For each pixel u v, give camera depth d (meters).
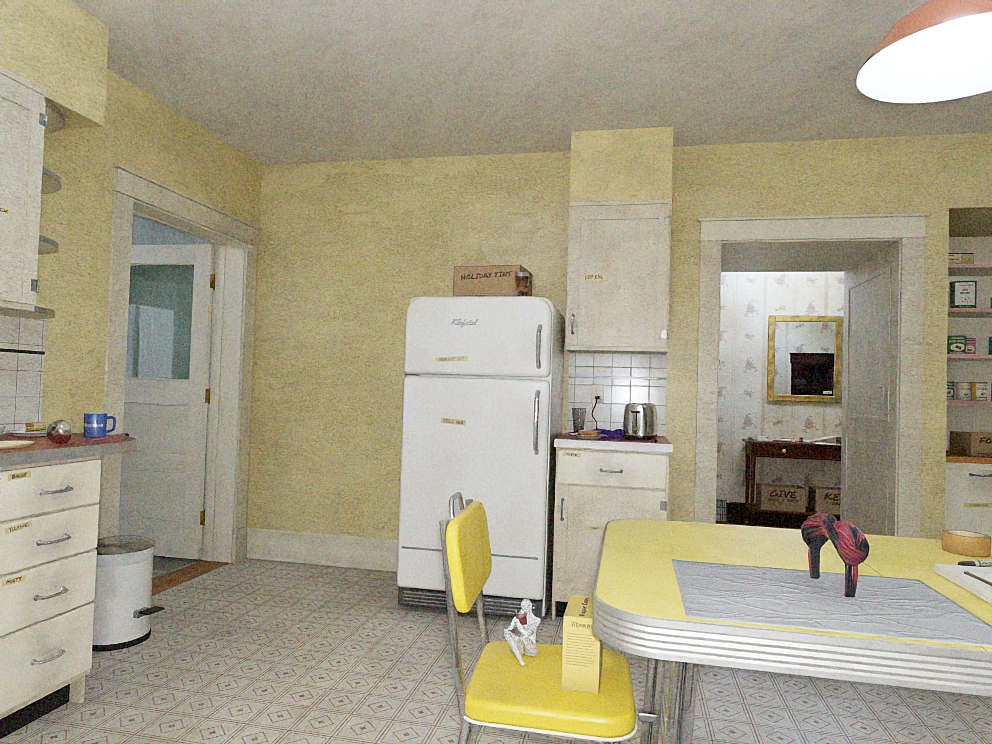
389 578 3.865
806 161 3.628
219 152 3.878
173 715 2.205
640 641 1.113
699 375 3.690
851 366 4.227
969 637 1.063
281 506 4.212
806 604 1.203
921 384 3.457
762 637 1.067
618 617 1.140
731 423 5.958
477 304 3.246
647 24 2.543
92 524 2.252
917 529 3.439
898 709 2.412
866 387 3.949
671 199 3.472
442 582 3.236
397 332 4.088
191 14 2.573
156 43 2.803
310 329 4.211
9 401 2.596
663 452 3.151
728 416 5.965
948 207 3.475
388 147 3.933
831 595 1.268
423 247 4.071
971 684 1.006
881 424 3.700
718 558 1.534
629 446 3.141
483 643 1.768
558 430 3.620
